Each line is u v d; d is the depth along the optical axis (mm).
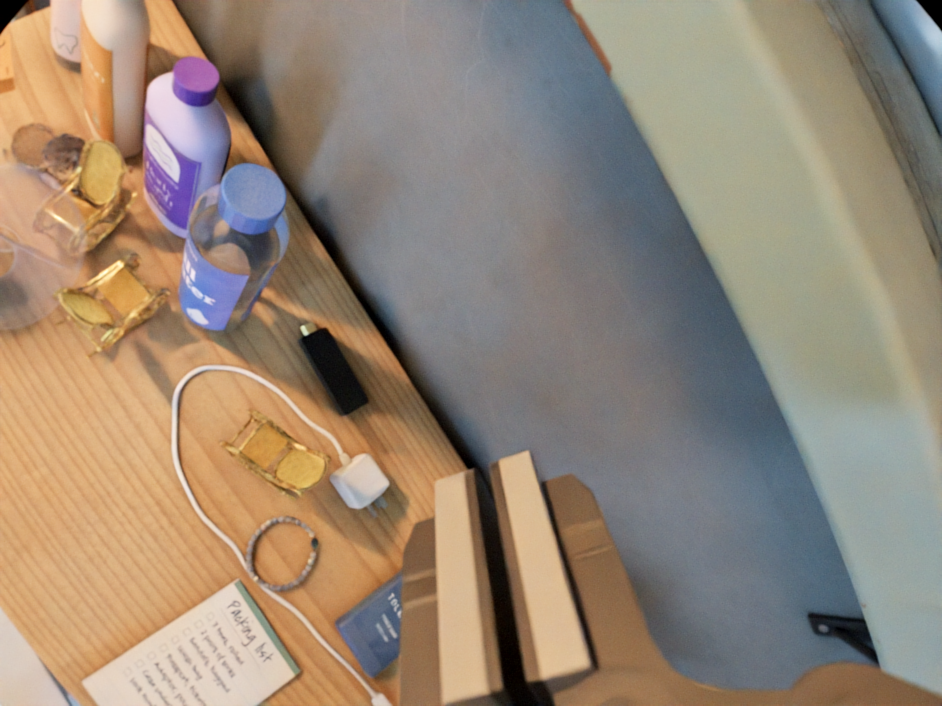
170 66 471
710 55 55
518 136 322
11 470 350
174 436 420
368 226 489
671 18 56
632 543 471
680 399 346
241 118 506
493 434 536
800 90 54
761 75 53
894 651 80
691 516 398
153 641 379
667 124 63
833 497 75
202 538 420
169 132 326
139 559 390
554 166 316
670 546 436
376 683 477
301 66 427
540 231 351
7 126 378
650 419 375
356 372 527
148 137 351
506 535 66
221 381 453
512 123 319
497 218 372
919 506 65
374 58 366
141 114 394
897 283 62
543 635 53
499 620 59
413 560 73
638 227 300
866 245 57
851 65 78
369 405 528
